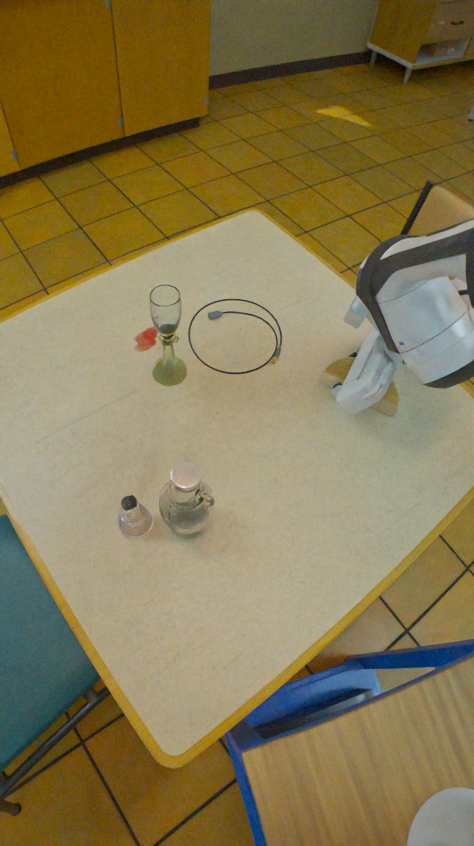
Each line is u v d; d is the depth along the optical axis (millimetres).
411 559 611
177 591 571
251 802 900
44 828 952
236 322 805
